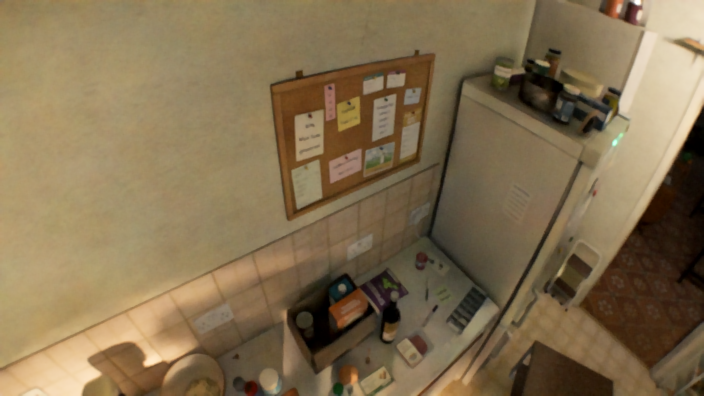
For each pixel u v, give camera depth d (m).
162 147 0.672
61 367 0.719
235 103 0.738
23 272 0.553
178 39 0.582
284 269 1.150
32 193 0.509
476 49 1.212
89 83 0.506
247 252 1.005
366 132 1.055
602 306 2.340
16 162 0.463
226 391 1.061
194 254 0.875
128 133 0.605
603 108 0.890
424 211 1.573
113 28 0.490
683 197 3.660
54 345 0.676
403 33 0.947
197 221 0.830
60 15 0.415
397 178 1.315
